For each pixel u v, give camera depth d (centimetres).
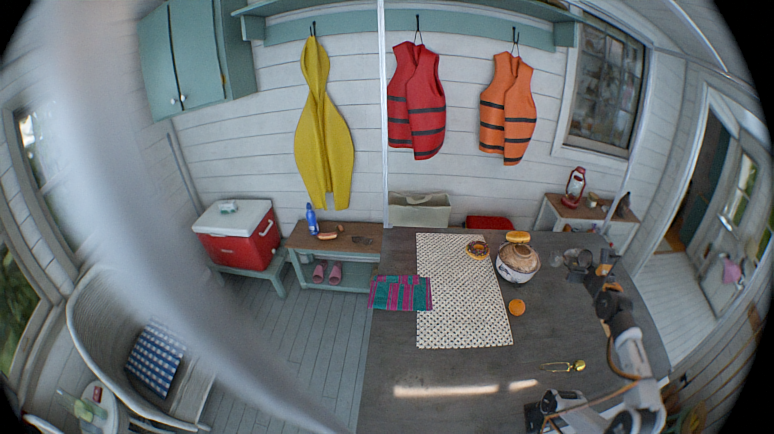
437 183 149.2
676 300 113.0
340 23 97.5
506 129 109.5
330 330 155.2
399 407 52.2
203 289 6.1
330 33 101.1
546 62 93.7
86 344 53.6
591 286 39.4
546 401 37.6
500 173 138.8
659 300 123.4
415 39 100.9
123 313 90.5
